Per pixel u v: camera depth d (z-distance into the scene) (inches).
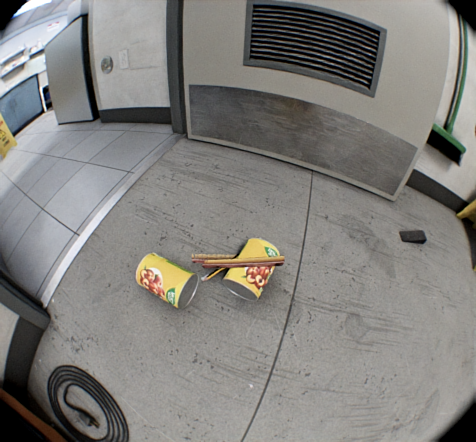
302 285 16.80
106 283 15.62
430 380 7.58
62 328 11.56
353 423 7.47
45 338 10.11
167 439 7.03
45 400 4.97
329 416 8.57
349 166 24.63
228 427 8.52
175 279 13.65
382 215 22.93
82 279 15.41
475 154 15.35
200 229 20.40
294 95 21.26
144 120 37.72
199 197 23.36
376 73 14.49
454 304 12.95
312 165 27.18
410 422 4.71
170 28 19.47
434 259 18.02
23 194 23.24
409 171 20.30
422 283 15.95
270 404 9.97
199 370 11.76
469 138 14.74
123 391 9.40
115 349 11.78
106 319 13.38
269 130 26.09
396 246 19.60
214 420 8.91
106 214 20.99
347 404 9.06
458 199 23.21
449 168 21.22
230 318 14.78
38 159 31.82
